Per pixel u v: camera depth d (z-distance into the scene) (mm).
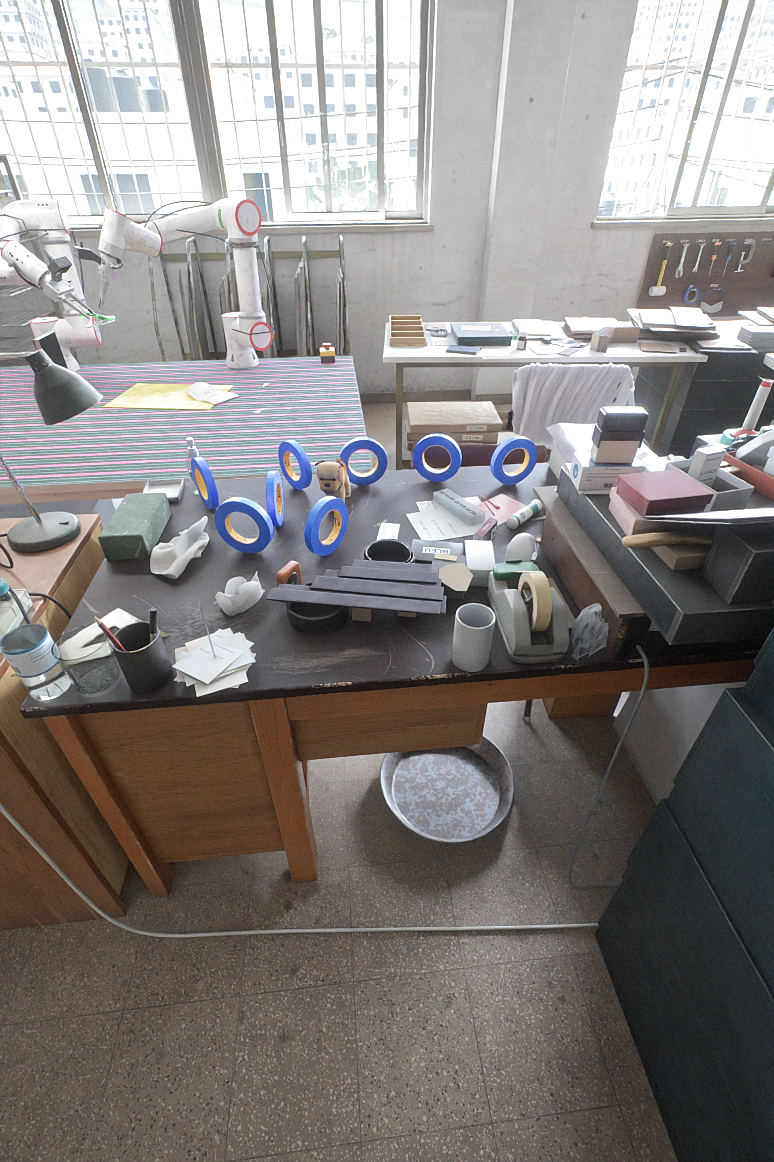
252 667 915
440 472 1444
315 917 1296
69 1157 982
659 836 936
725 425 2750
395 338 2612
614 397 2301
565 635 895
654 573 776
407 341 2621
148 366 2505
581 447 1356
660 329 2535
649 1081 1053
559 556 1086
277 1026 1130
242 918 1295
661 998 981
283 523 1295
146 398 2131
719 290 3950
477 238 3621
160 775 1074
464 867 1386
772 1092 709
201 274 3541
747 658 947
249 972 1207
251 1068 1077
